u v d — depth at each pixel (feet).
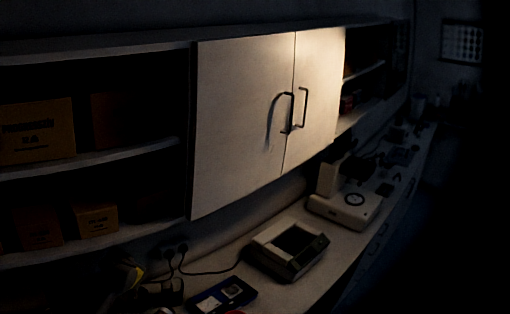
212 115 2.548
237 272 3.758
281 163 3.150
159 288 3.598
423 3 8.991
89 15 3.126
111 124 2.354
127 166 3.062
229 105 2.632
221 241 4.449
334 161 4.741
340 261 3.353
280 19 4.510
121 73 2.919
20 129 2.029
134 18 3.359
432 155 7.160
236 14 4.047
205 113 2.509
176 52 2.597
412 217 6.316
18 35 2.814
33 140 2.075
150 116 2.502
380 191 4.793
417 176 6.043
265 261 3.726
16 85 2.479
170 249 3.756
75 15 3.059
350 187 4.932
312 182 5.709
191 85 2.489
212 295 3.334
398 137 6.677
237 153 2.754
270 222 4.903
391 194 4.592
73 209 2.294
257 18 4.251
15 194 2.439
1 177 1.901
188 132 2.520
